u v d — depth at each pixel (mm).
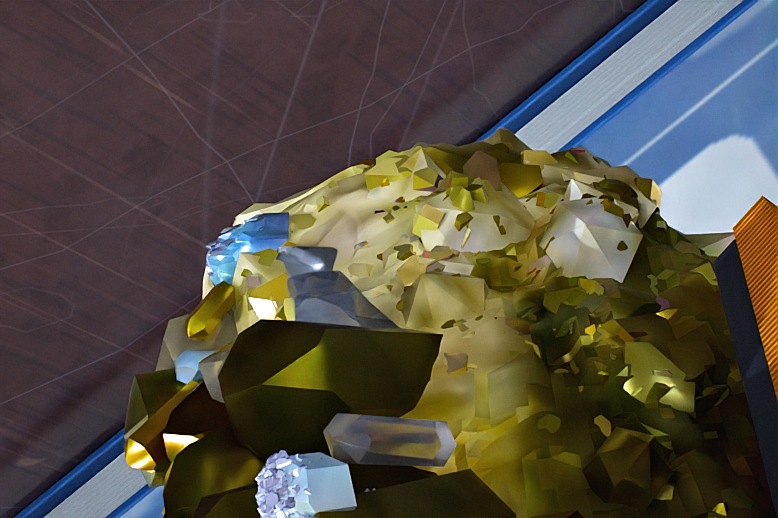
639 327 89
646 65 296
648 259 95
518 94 300
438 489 77
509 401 85
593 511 79
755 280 86
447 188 98
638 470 79
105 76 262
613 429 83
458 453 84
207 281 117
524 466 82
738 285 88
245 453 83
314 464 72
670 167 306
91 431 307
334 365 84
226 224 290
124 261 286
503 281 97
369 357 86
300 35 272
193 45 265
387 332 88
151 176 277
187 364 95
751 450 85
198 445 84
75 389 299
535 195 100
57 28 253
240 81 273
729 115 304
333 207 104
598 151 295
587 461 82
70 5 252
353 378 84
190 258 292
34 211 272
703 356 87
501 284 97
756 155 313
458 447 84
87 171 271
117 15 256
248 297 96
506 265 97
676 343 89
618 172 98
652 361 87
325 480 72
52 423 302
